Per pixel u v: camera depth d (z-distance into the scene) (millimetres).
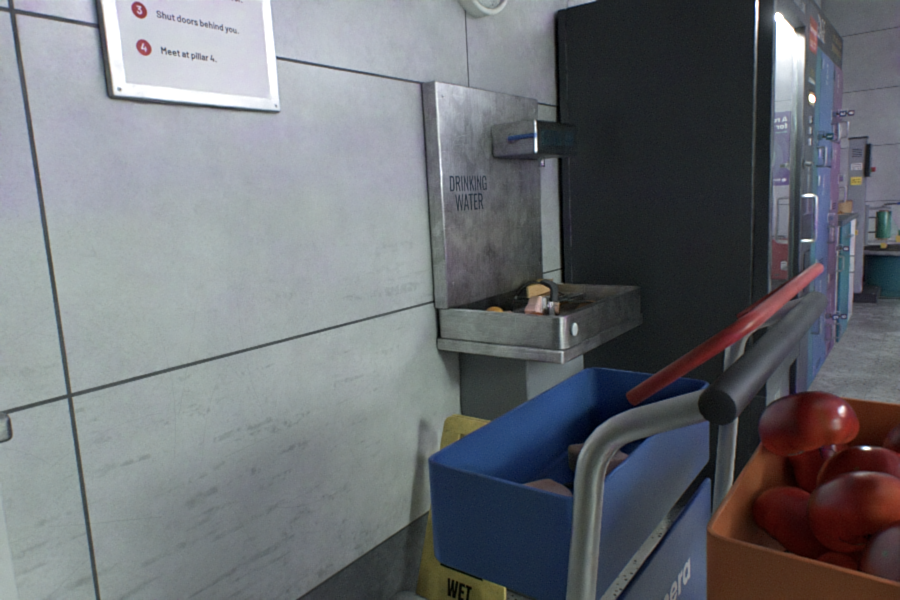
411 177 1723
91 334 1082
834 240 3636
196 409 1243
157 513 1189
